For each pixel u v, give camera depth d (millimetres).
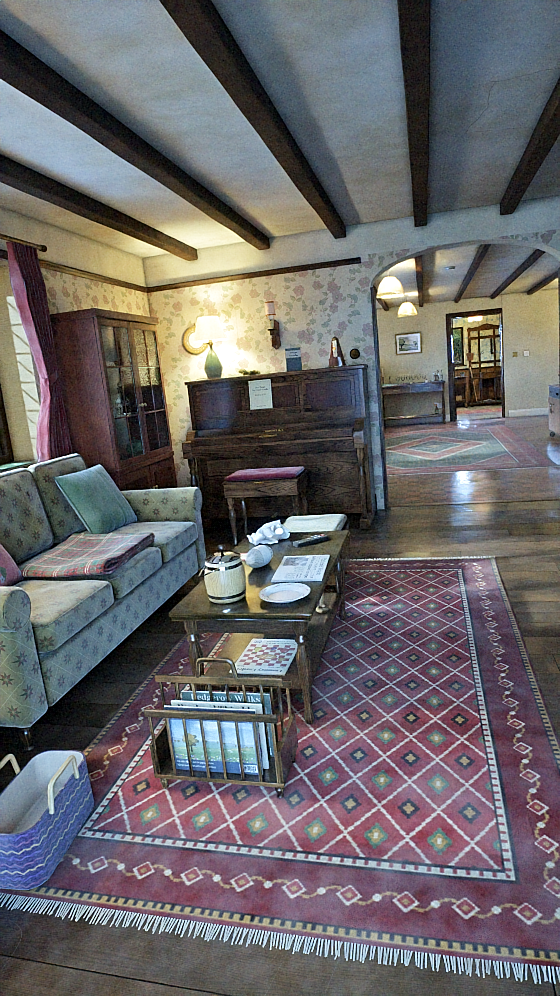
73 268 3999
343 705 2150
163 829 1622
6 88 2065
